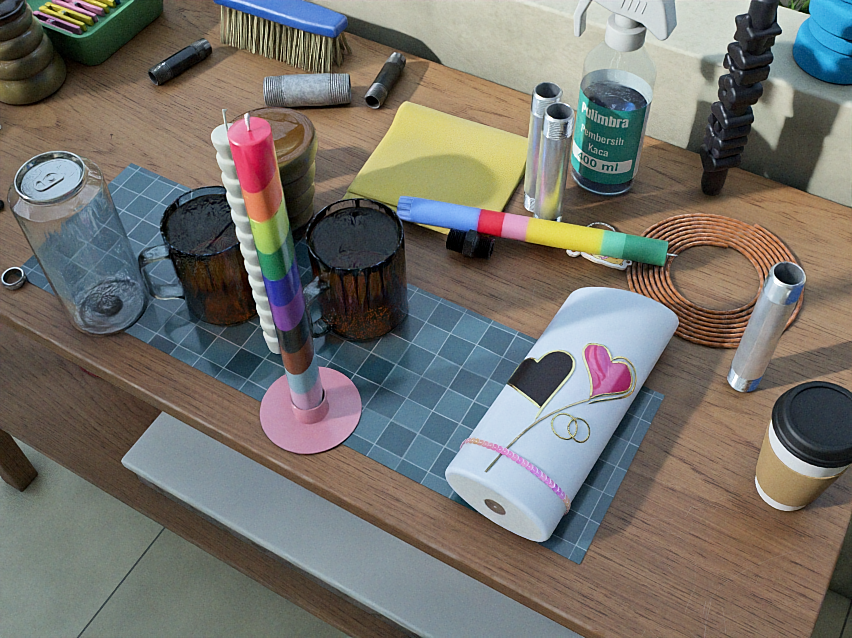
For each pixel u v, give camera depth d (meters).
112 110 1.022
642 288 0.851
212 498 1.171
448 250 0.888
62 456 1.278
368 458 0.757
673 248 0.878
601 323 0.758
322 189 0.941
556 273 0.868
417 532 0.717
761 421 0.768
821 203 0.914
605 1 0.780
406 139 0.970
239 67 1.061
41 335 0.840
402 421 0.776
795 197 0.919
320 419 0.775
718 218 0.902
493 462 0.684
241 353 0.821
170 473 1.193
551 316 0.838
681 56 0.907
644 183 0.935
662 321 0.776
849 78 0.860
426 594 1.090
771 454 0.672
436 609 1.079
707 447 0.755
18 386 1.349
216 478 1.188
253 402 0.791
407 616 1.075
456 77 1.041
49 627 1.438
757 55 0.787
